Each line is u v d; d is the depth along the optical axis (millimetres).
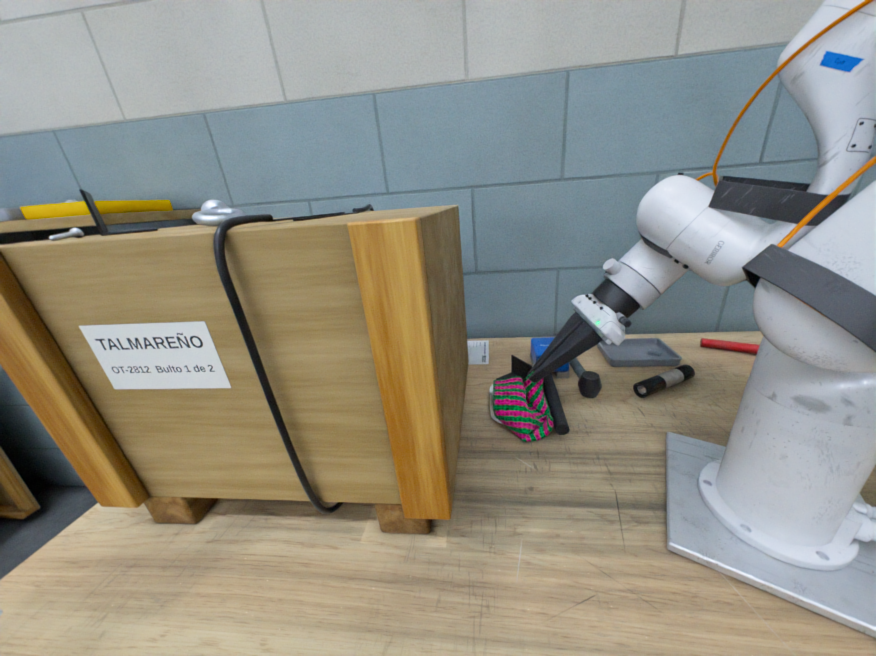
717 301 759
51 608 318
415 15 604
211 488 362
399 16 607
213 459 343
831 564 287
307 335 272
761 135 627
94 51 675
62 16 656
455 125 668
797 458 279
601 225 717
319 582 323
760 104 609
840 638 257
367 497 344
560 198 703
